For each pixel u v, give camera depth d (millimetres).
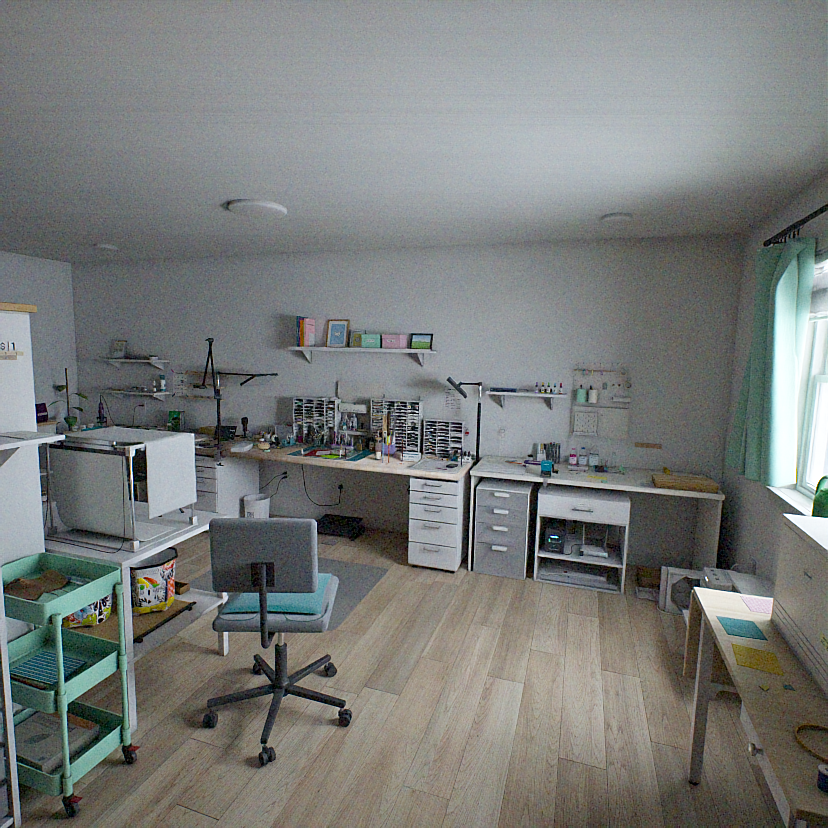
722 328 3602
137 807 1801
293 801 1838
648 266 3709
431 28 1343
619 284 3783
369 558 3980
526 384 4076
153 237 4053
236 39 1410
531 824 1768
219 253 4696
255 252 4607
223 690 2421
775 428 2444
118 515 2173
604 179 2478
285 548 1923
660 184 2533
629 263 3747
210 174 2529
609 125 1891
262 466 4960
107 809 1790
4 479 1962
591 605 3313
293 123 1932
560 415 4018
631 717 2300
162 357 5206
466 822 1770
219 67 1554
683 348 3694
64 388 5370
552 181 2523
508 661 2695
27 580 1943
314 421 4553
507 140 2045
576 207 2965
